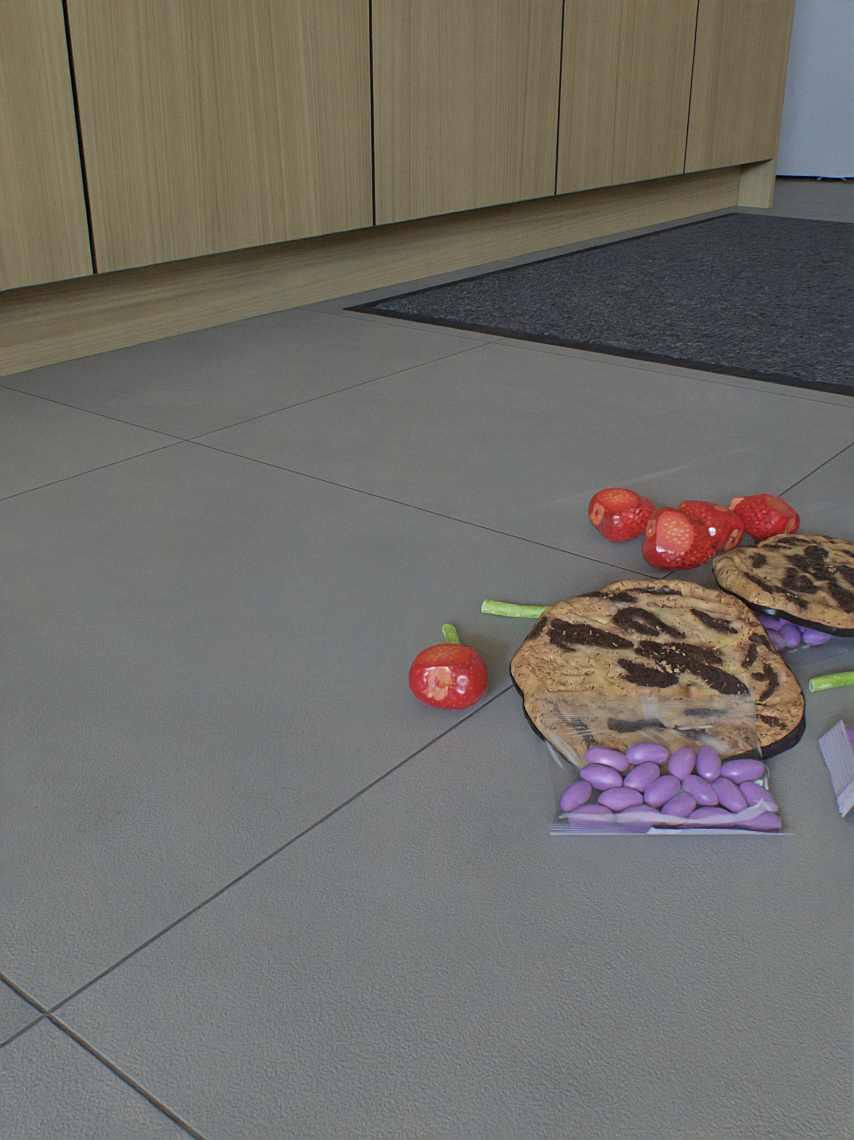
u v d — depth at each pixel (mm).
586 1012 391
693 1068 369
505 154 1614
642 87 1859
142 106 1124
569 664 564
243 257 1371
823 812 493
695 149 2059
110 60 1082
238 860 465
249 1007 393
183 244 1208
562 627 584
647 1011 391
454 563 734
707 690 543
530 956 415
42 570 725
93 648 630
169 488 860
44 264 1084
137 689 590
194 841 476
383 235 1559
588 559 739
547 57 1633
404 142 1440
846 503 829
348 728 556
